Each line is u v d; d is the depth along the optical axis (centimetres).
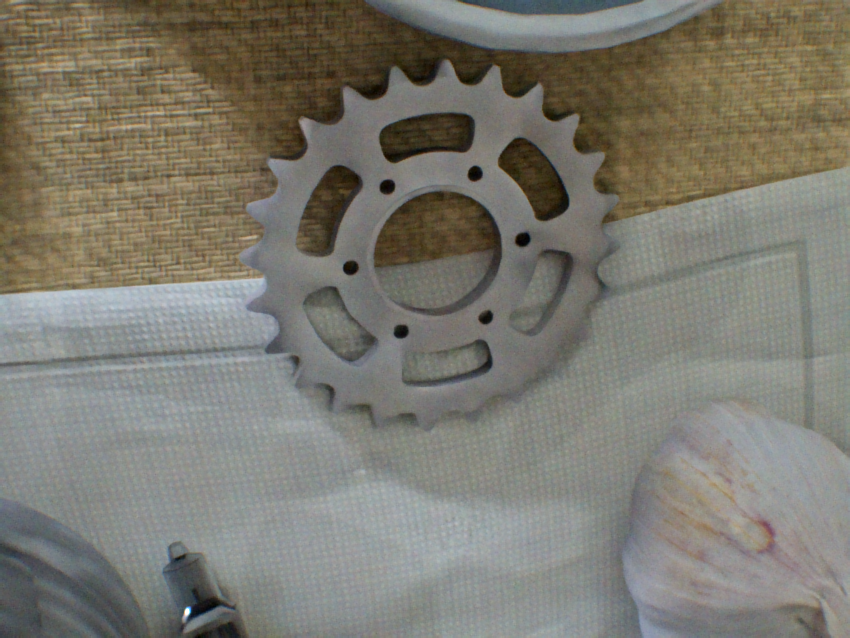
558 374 34.8
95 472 33.0
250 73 31.4
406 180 32.2
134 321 32.2
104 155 31.2
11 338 31.7
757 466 32.6
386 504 34.8
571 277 33.7
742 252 35.0
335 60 31.7
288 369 33.3
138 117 31.2
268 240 31.9
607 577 36.7
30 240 31.4
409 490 34.8
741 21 33.5
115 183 31.4
